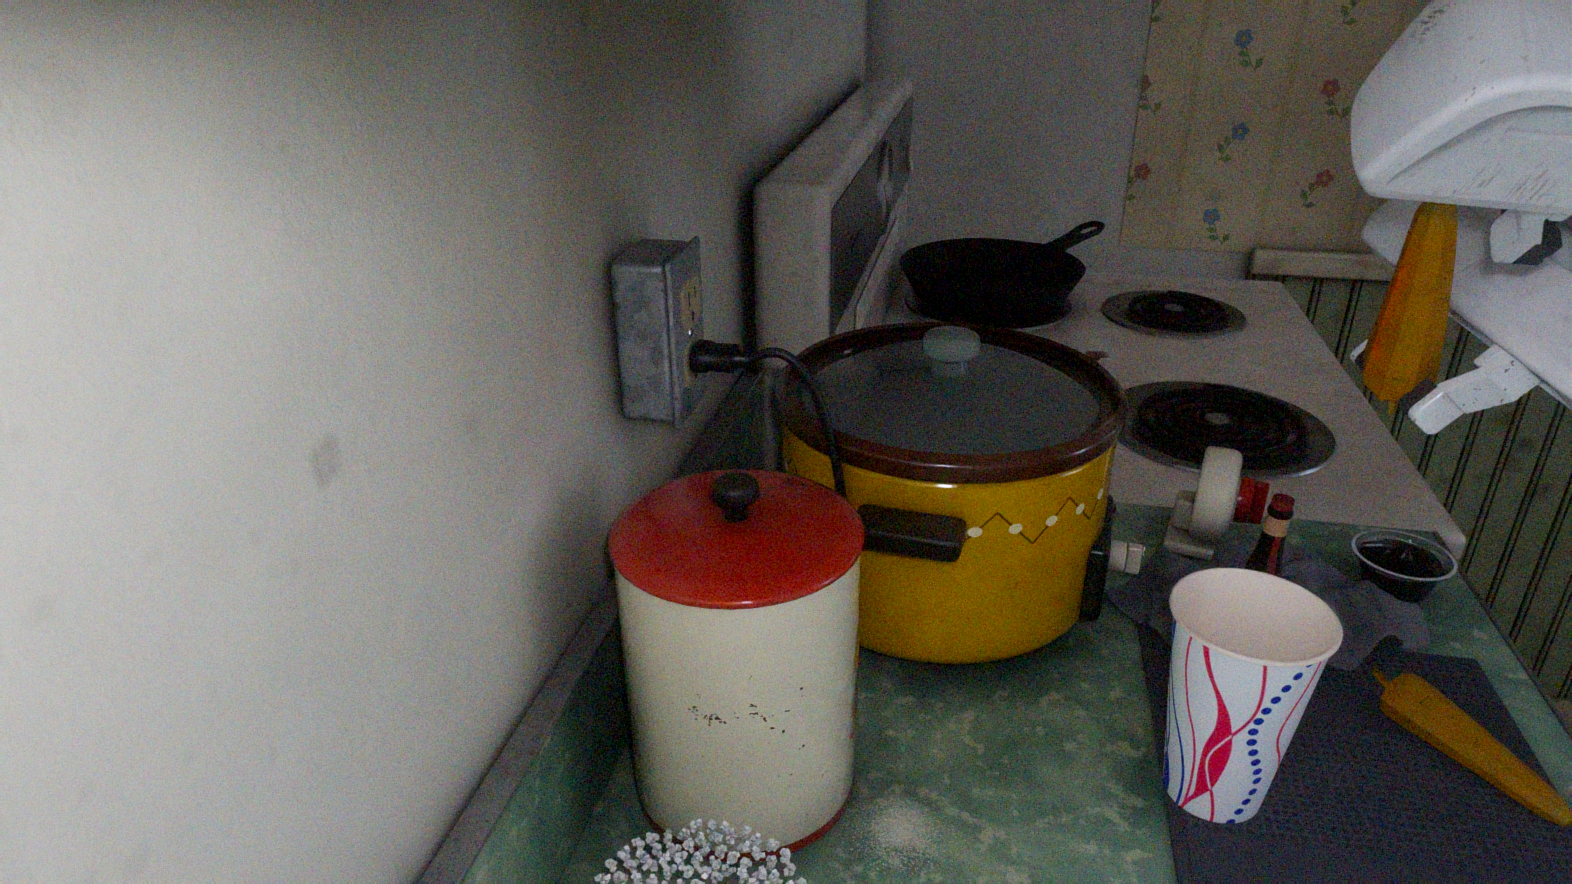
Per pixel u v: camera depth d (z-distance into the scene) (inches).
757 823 22.31
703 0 29.59
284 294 13.21
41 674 10.20
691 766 21.76
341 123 14.04
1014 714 27.33
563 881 22.56
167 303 11.35
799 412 27.32
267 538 13.29
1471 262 19.02
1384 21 56.61
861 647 29.89
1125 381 47.91
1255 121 60.11
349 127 14.22
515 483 20.28
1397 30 56.68
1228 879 22.42
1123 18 59.10
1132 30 59.28
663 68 26.72
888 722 27.06
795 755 21.79
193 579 12.09
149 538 11.39
